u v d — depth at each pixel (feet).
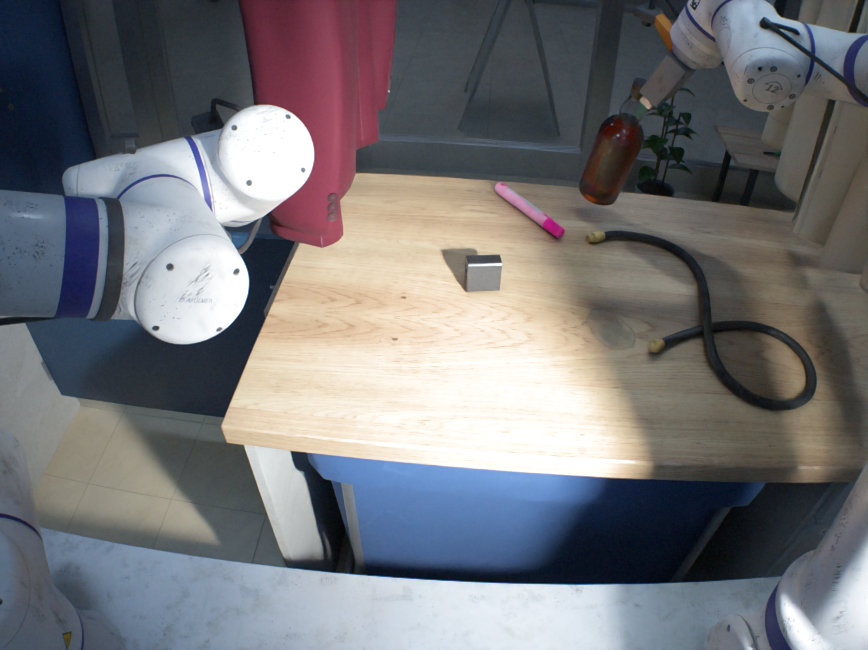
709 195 10.304
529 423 2.783
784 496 3.398
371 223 3.936
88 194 1.807
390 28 3.658
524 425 2.774
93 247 1.440
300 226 2.938
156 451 6.255
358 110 3.757
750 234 3.962
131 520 5.624
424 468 3.224
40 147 9.154
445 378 2.978
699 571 4.588
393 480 3.328
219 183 1.999
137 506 5.747
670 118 8.593
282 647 2.575
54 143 9.526
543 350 3.124
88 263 1.434
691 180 10.166
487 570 4.231
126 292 1.520
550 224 3.839
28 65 8.426
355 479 3.357
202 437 6.419
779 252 3.820
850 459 2.585
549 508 3.552
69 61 9.502
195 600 2.715
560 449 2.677
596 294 3.453
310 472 4.244
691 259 3.641
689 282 3.552
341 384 2.941
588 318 3.304
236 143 1.932
